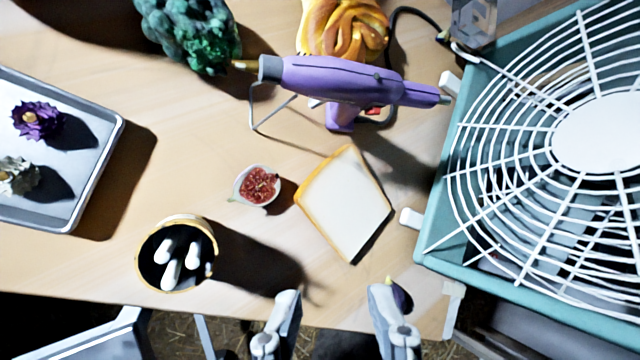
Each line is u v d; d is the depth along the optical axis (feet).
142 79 0.881
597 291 0.743
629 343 0.663
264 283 1.091
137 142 0.881
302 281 1.167
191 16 0.781
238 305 1.047
